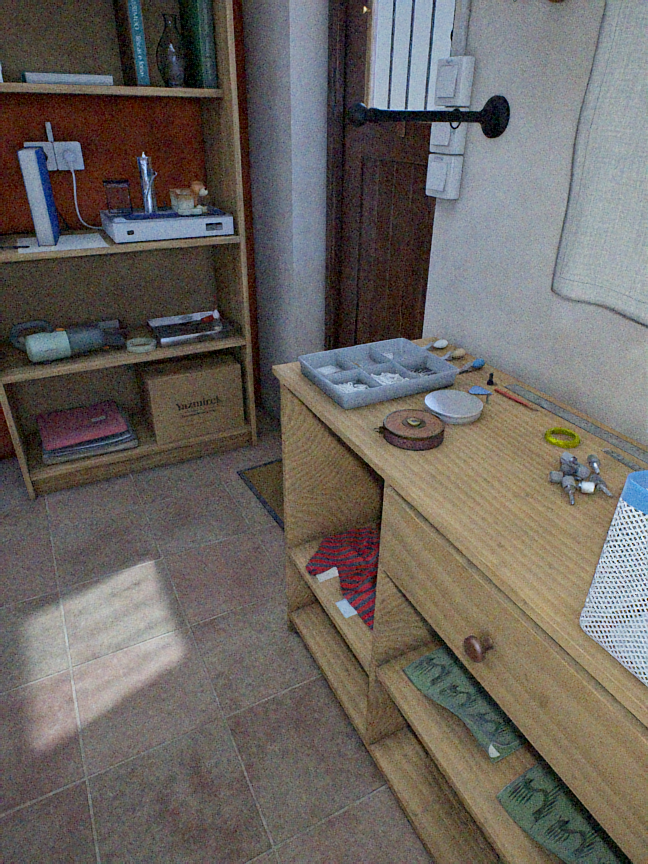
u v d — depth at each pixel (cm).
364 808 116.3
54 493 209.1
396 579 87.7
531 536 71.8
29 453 214.2
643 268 79.0
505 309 117.4
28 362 193.8
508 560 67.9
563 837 81.6
